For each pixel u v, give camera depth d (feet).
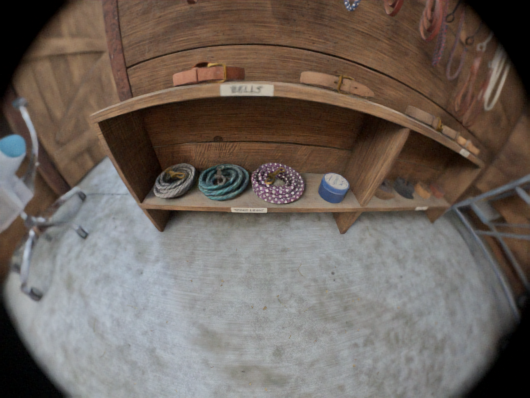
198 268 1.412
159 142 1.385
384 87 0.990
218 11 0.584
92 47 1.286
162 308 1.049
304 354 0.873
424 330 0.792
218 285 1.310
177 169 1.505
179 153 1.516
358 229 1.875
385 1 0.337
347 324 1.041
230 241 1.682
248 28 0.716
